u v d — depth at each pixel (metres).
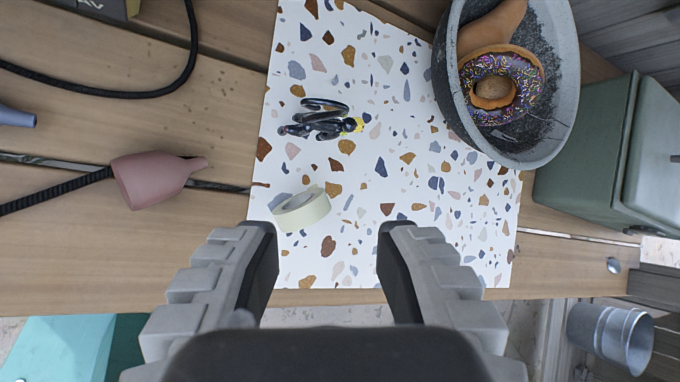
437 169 0.459
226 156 0.323
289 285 0.360
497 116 0.416
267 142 0.340
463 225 0.491
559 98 0.460
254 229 0.111
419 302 0.082
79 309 0.272
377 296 0.421
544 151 0.428
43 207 0.258
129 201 0.257
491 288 0.532
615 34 0.599
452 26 0.332
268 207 0.344
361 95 0.393
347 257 0.395
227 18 0.318
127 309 0.289
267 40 0.337
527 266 0.578
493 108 0.417
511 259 0.552
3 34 0.242
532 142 0.448
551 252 0.613
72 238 0.268
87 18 0.266
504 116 0.412
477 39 0.391
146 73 0.287
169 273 0.303
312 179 0.367
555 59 0.461
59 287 0.265
